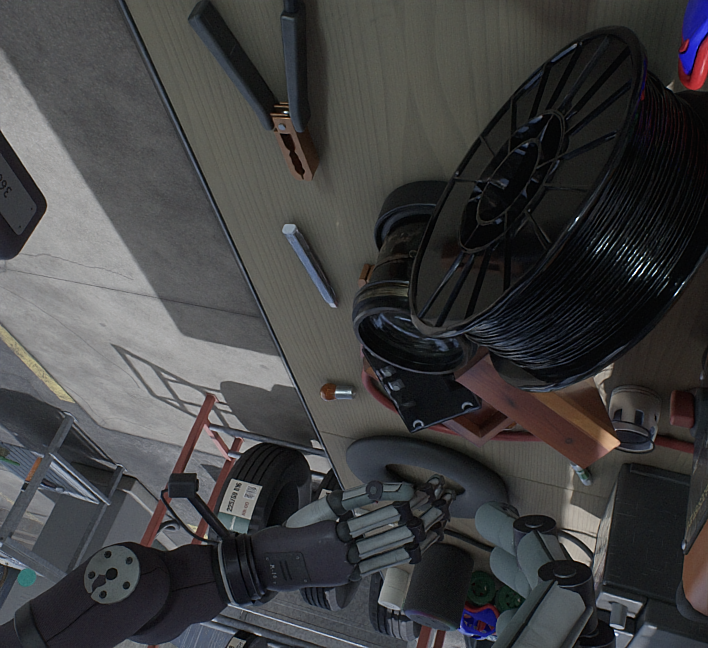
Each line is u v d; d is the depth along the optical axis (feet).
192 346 10.961
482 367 2.179
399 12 1.702
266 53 1.915
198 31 1.832
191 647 26.383
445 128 1.938
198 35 1.845
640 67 1.297
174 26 1.935
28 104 7.511
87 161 7.995
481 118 1.877
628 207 1.294
